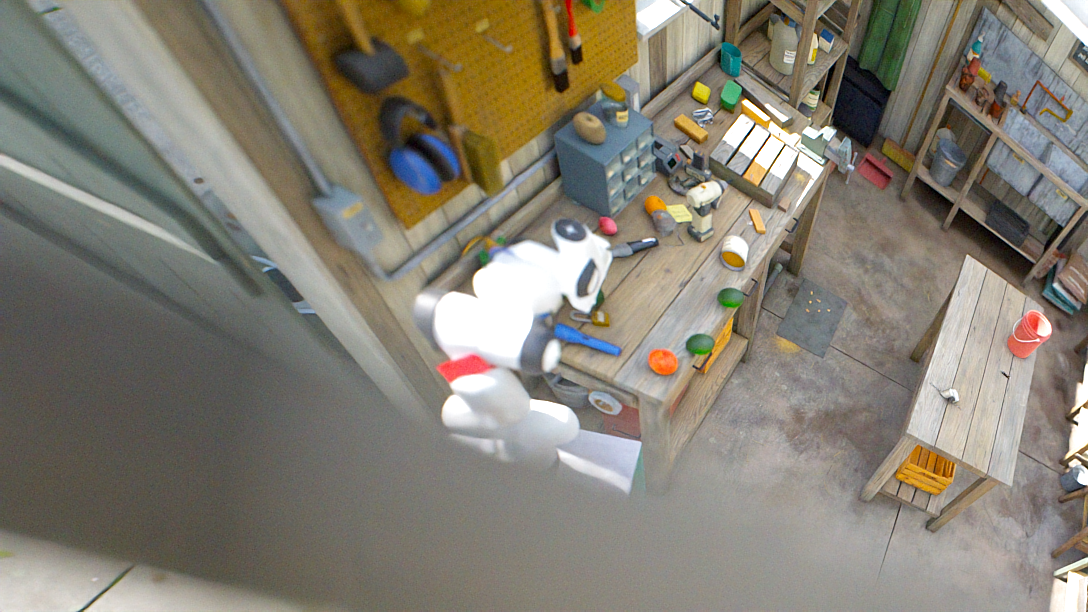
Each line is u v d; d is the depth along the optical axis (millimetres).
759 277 2265
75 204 1023
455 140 1218
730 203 2041
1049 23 3350
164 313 67
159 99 821
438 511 74
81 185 1003
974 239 4323
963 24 3456
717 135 2129
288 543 65
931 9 3421
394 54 986
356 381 74
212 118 843
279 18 868
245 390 68
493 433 81
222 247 1067
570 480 84
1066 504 3758
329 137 1015
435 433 77
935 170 3834
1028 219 4508
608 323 1604
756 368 2814
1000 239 4531
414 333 1419
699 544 91
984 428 2405
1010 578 3234
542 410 85
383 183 1130
